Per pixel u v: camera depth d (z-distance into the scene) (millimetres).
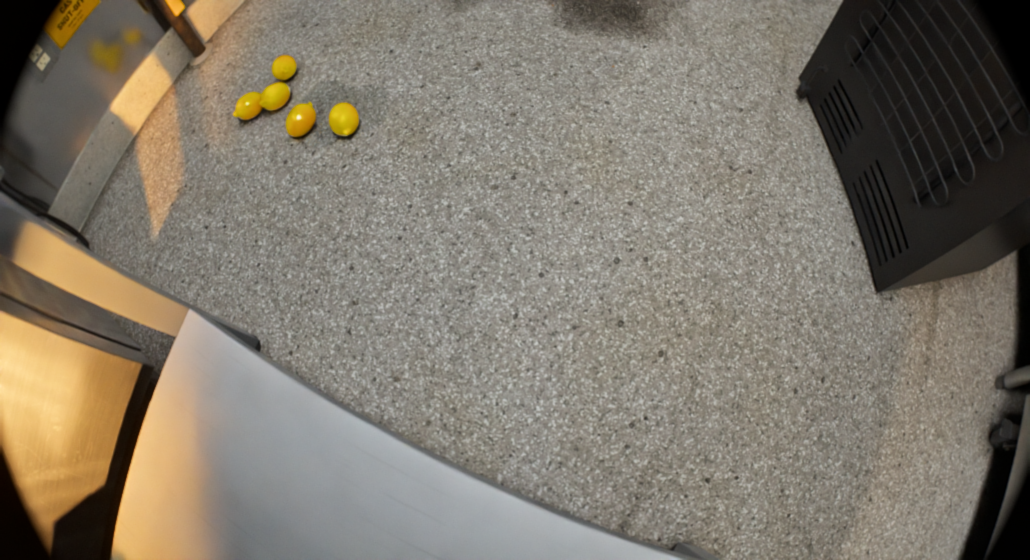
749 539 680
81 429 491
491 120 921
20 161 622
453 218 862
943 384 729
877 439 712
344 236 860
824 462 710
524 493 724
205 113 977
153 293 501
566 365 782
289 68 941
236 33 1063
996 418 687
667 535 693
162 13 867
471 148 903
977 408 702
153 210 904
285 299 828
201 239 873
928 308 780
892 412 724
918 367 745
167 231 884
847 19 683
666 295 810
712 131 905
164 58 957
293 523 497
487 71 960
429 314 813
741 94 934
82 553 484
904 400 729
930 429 704
